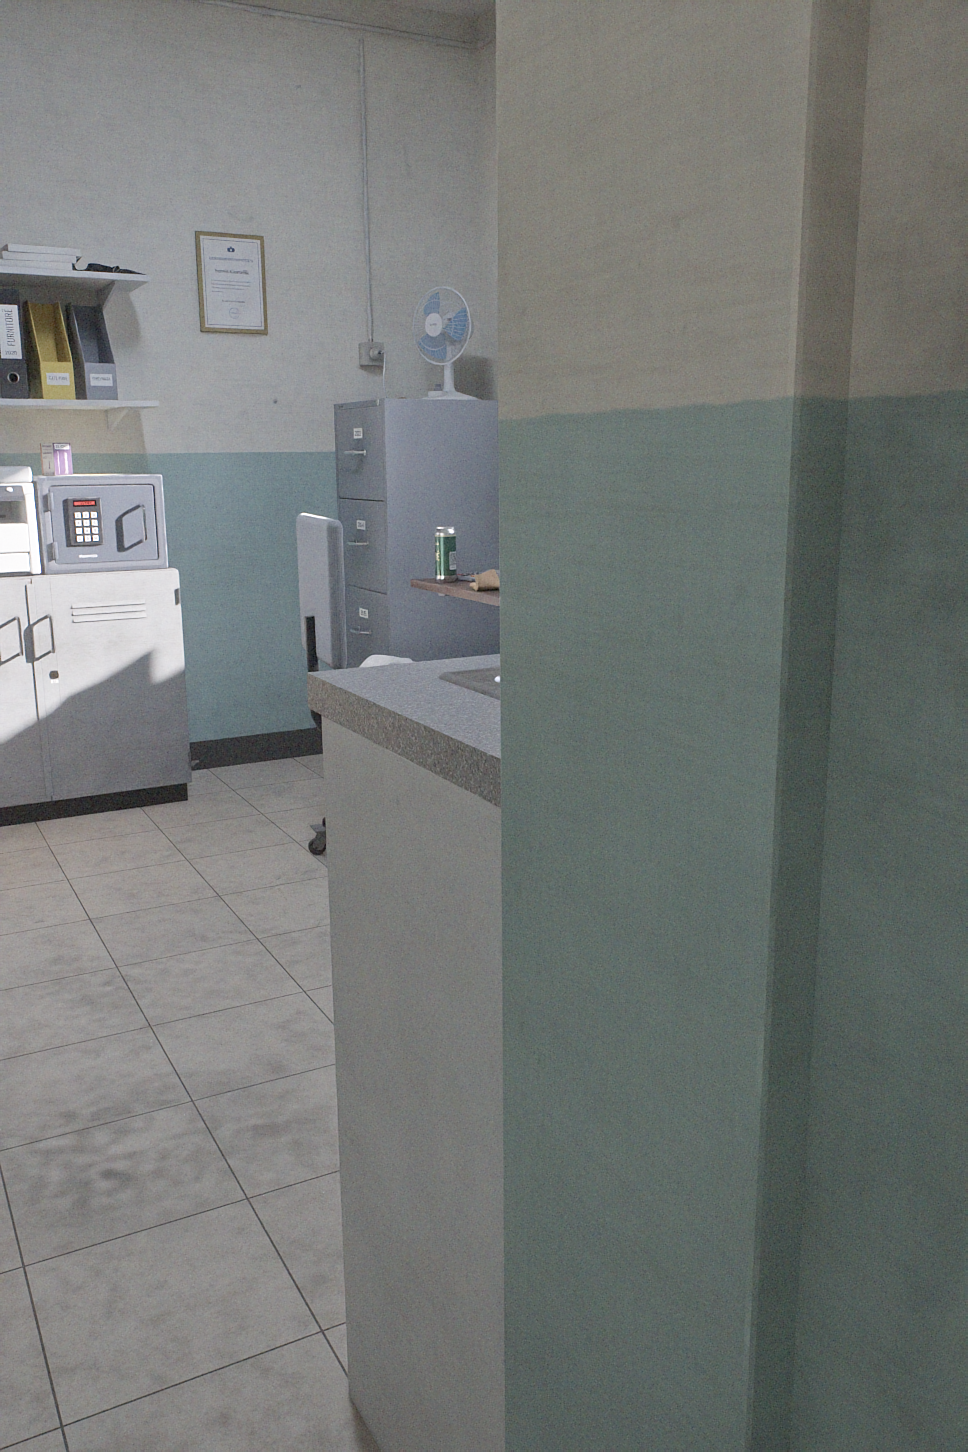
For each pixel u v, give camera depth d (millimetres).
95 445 4032
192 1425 1426
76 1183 1904
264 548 4379
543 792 694
